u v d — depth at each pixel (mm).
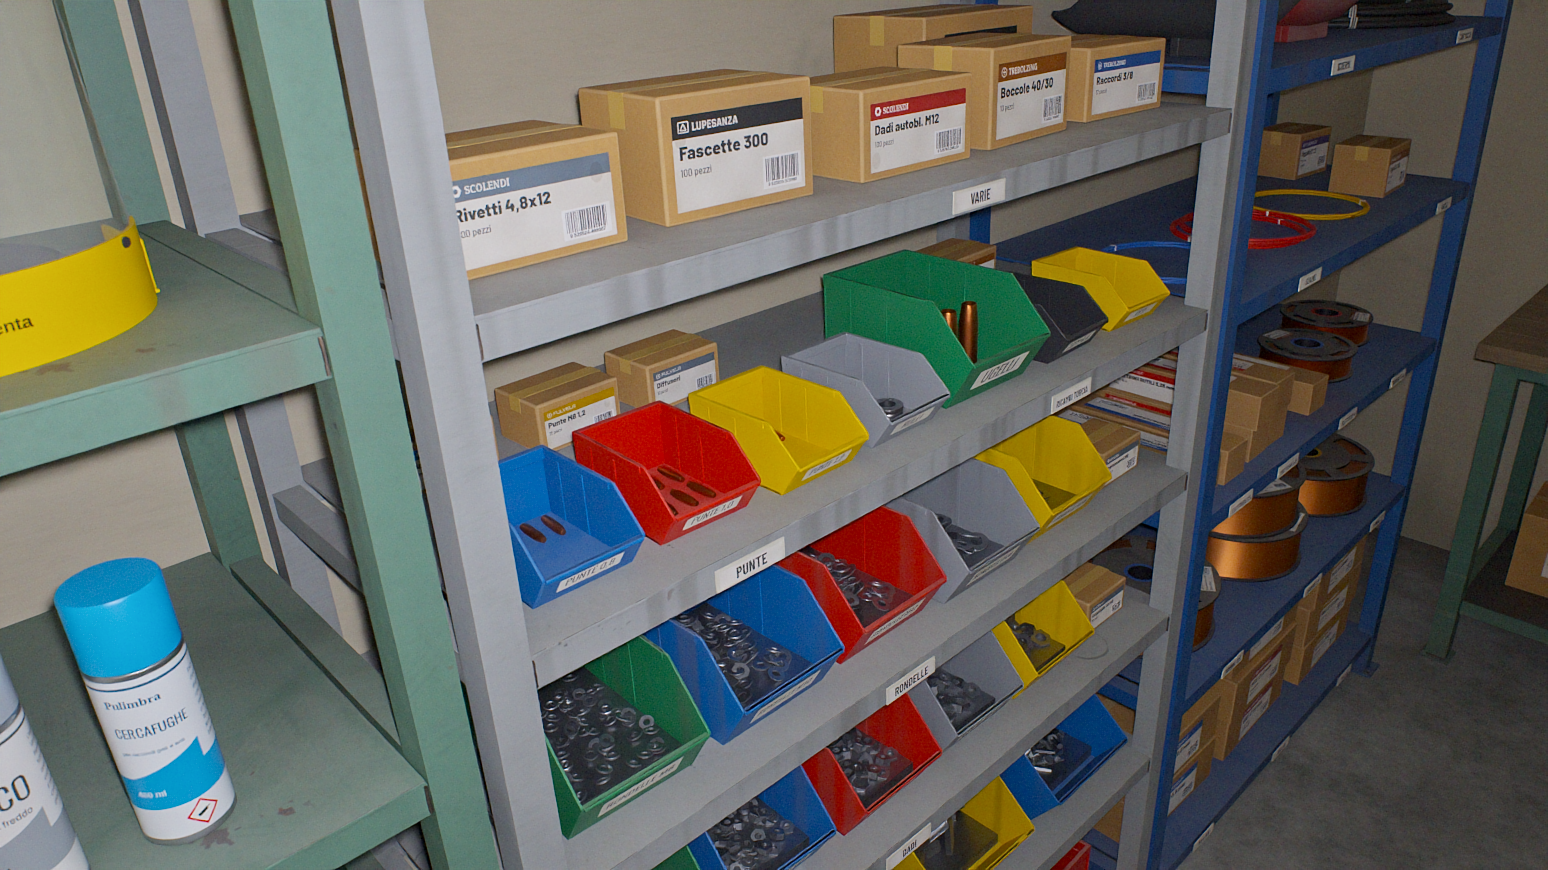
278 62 598
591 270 822
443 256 700
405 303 705
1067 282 1428
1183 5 1572
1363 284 3298
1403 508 2638
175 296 737
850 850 1325
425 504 1088
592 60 1315
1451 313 3140
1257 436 1919
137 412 601
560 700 1152
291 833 762
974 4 1560
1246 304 1630
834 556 1424
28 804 671
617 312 815
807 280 1684
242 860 740
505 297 767
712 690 1104
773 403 1198
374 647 1327
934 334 1228
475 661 822
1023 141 1249
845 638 1221
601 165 859
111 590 688
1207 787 2319
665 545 994
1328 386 2221
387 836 799
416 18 645
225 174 1015
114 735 713
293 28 599
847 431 1125
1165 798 1983
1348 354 2231
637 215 965
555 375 1236
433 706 791
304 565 1179
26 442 566
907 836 1345
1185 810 2261
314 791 800
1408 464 2582
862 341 1264
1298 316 2471
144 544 1104
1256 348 2436
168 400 611
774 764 1111
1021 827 1659
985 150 1207
